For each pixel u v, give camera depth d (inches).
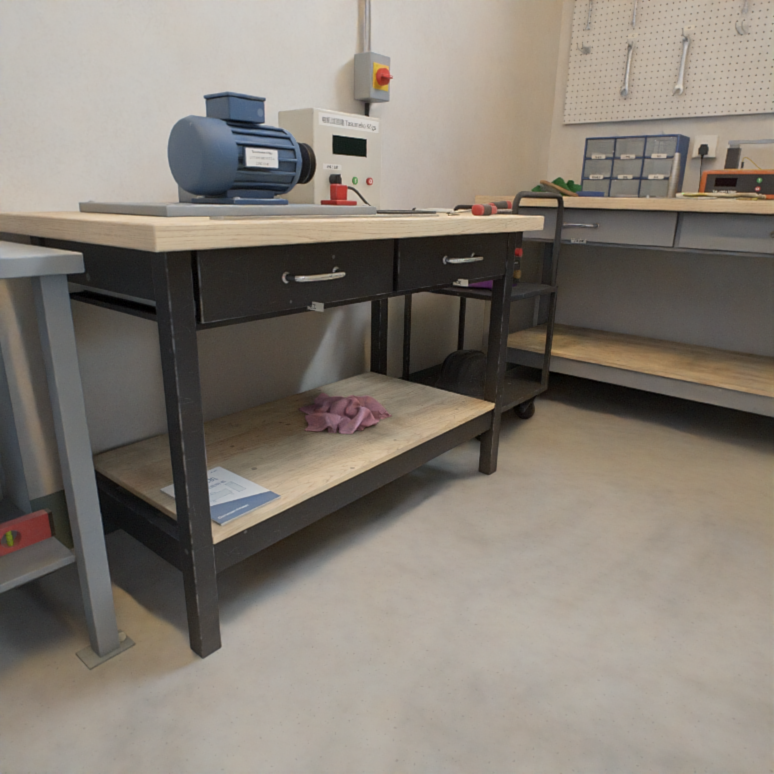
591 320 117.67
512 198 93.21
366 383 78.36
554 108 112.98
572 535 61.72
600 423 93.31
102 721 38.64
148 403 60.74
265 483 50.53
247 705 40.20
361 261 48.06
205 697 40.75
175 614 48.80
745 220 75.78
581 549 59.25
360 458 55.79
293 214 48.86
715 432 90.58
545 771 35.92
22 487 50.43
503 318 68.77
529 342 103.12
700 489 72.26
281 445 58.31
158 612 48.98
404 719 39.39
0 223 45.58
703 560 57.76
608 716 39.89
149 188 56.03
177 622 47.89
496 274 65.23
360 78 71.99
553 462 78.97
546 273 117.53
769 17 88.41
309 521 50.63
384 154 79.86
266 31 62.04
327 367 80.12
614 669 43.98
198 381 38.63
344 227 42.69
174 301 36.09
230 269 38.61
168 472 52.11
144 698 40.53
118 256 39.42
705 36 94.14
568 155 113.30
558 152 114.39
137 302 43.09
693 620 49.34
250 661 44.04
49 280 35.53
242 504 46.52
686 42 95.99
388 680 42.59
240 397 69.78
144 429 61.01
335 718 39.35
